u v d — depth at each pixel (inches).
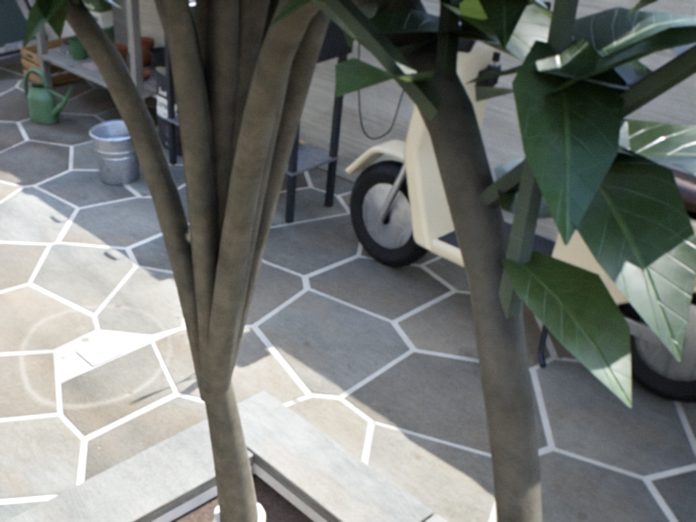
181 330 128.64
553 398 111.64
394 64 15.06
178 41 32.06
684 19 13.37
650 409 108.94
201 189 36.90
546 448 104.57
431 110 14.97
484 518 95.83
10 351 126.82
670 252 11.28
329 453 81.26
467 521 95.61
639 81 11.39
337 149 150.86
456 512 96.76
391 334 125.02
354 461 80.22
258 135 31.42
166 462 81.44
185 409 113.76
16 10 226.23
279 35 26.01
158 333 128.71
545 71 11.97
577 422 107.70
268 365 120.58
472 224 14.06
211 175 36.97
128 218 158.96
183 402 114.95
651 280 11.22
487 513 96.40
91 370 121.78
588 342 12.28
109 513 76.54
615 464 101.47
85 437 110.65
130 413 113.85
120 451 107.82
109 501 77.73
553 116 11.80
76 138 191.49
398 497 76.26
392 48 15.10
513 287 13.46
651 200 11.66
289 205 151.48
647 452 102.79
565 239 11.38
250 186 34.02
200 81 33.73
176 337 127.26
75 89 217.61
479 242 13.93
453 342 122.62
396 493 76.66
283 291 135.88
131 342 127.19
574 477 100.21
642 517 94.81
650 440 104.42
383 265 140.70
